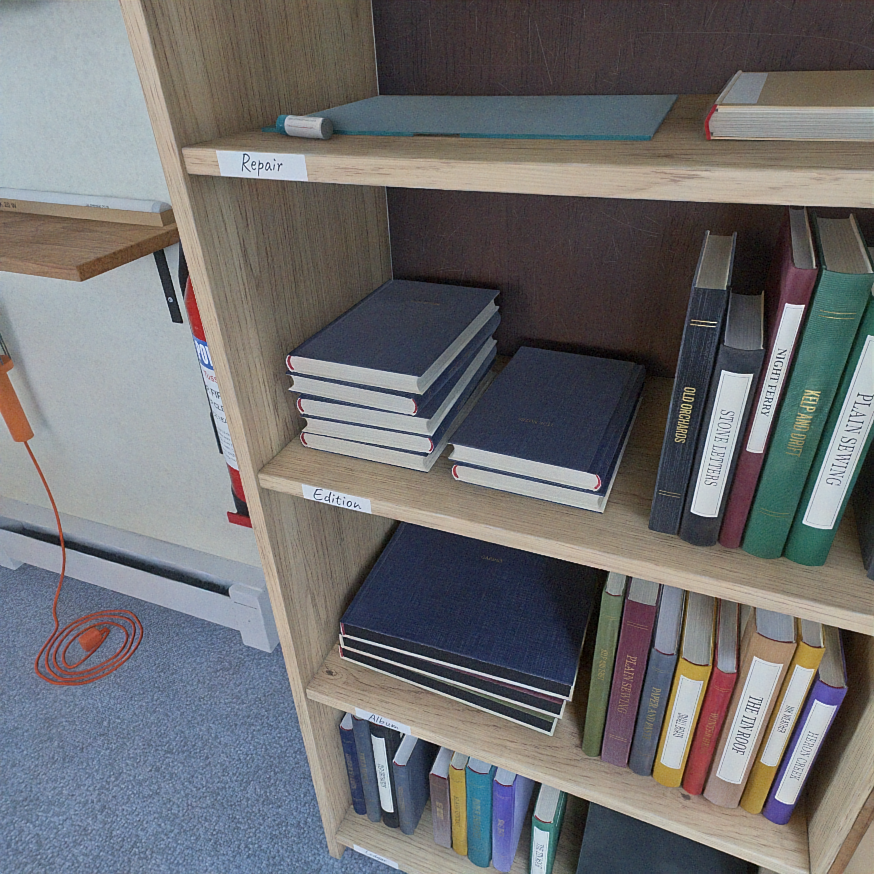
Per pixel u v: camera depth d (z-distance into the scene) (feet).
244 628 4.498
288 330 2.204
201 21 1.642
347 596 3.015
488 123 1.731
